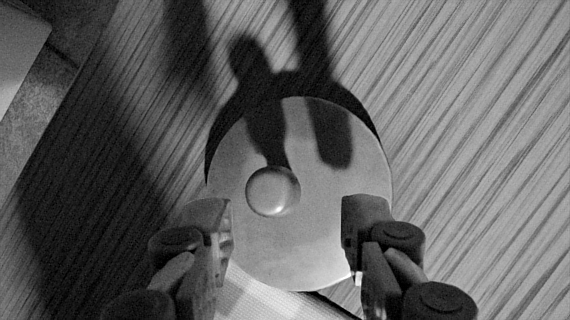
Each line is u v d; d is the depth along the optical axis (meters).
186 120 0.183
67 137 0.203
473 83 0.149
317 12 0.169
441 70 0.153
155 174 0.185
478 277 0.143
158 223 0.183
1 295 0.206
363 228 0.103
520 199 0.141
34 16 1.041
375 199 0.117
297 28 0.171
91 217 0.194
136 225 0.186
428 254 0.148
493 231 0.143
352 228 0.109
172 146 0.184
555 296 0.135
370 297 0.090
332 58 0.166
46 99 1.126
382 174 0.147
